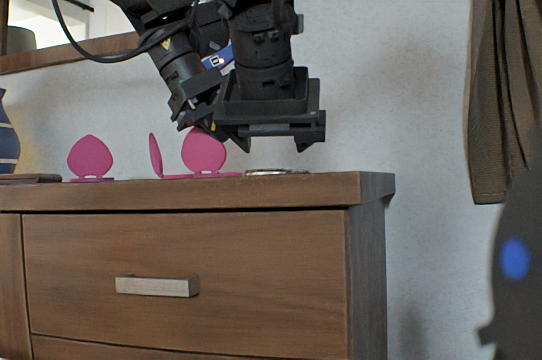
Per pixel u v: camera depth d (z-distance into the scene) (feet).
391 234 3.156
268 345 2.000
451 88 3.070
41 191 2.230
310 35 3.314
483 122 2.983
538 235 0.454
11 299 2.360
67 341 2.263
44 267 2.301
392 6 3.173
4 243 2.373
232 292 2.043
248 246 2.028
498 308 0.505
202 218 2.083
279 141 3.359
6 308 2.370
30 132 3.917
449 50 3.075
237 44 1.678
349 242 1.987
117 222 2.191
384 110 3.180
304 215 1.970
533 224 0.461
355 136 3.226
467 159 3.039
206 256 2.076
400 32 3.158
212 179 2.002
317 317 1.949
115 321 2.190
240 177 1.972
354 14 3.238
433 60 3.101
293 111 1.797
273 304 1.997
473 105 2.869
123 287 2.068
